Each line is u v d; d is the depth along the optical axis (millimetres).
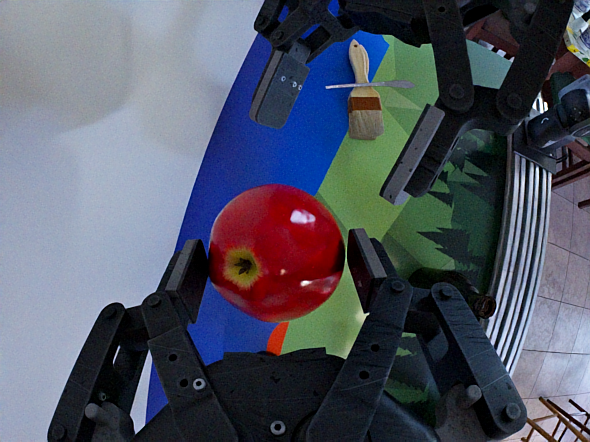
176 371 58
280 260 103
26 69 99
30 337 145
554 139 332
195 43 288
